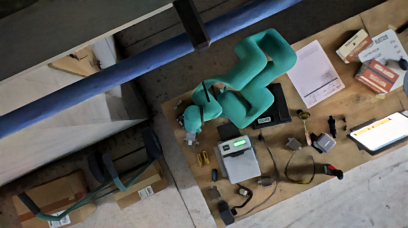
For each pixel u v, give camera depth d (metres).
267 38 1.288
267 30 1.298
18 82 0.810
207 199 1.690
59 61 1.103
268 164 1.686
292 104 1.687
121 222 2.646
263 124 1.617
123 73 0.322
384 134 1.470
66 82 1.130
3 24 0.209
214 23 0.321
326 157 1.682
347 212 2.619
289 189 1.683
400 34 1.682
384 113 1.679
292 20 2.639
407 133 1.420
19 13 0.208
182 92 2.648
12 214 2.661
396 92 1.680
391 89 1.679
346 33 1.686
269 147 1.687
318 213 2.622
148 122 2.650
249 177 1.563
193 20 0.316
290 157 1.685
